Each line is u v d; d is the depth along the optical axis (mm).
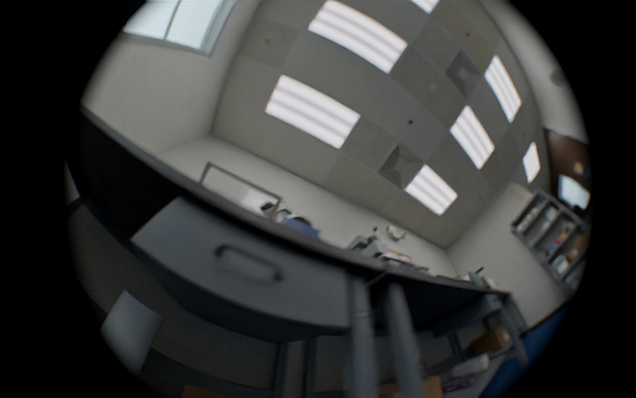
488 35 868
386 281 439
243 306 201
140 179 250
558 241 754
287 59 1438
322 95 1701
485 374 316
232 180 1456
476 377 347
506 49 879
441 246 3220
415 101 1670
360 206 2569
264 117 1834
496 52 983
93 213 300
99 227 340
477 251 2421
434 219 2737
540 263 1048
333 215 1947
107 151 190
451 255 3005
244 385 322
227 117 1798
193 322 469
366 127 1906
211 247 240
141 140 761
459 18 868
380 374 634
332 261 373
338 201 2305
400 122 1841
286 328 271
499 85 1273
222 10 699
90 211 285
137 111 591
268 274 268
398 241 2300
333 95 1699
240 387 305
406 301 562
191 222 248
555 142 1188
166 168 258
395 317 344
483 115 1608
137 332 151
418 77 1491
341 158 2146
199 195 276
